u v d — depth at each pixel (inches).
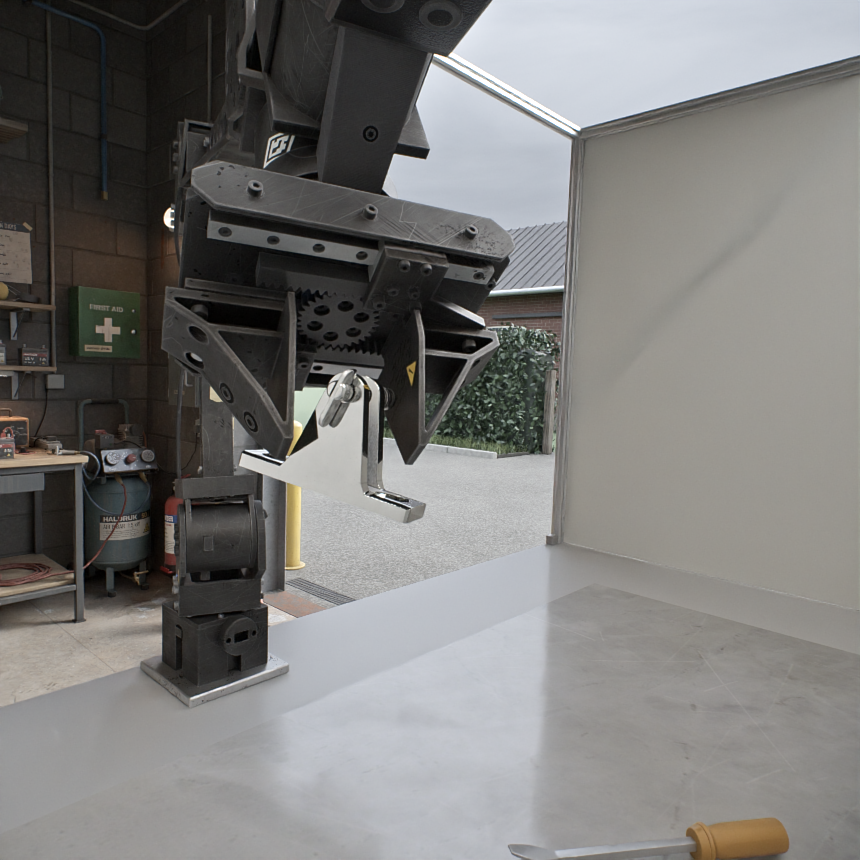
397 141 9.05
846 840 19.25
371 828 19.05
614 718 25.76
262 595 27.87
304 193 8.26
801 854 18.60
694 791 21.31
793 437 41.55
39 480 111.85
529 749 23.39
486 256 9.01
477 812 19.91
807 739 24.71
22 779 20.77
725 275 44.00
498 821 19.54
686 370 46.06
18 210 127.48
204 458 26.85
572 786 21.35
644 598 40.22
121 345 138.68
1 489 107.76
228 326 8.30
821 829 19.69
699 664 31.01
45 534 135.95
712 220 44.44
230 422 27.55
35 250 130.21
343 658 30.37
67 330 135.76
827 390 40.15
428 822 19.39
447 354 9.49
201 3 126.67
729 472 44.32
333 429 8.24
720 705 27.10
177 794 20.26
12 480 108.84
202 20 126.26
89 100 135.16
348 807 19.93
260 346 8.61
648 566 47.37
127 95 140.59
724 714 26.37
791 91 40.86
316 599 135.20
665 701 27.28
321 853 17.99
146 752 22.45
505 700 26.89
